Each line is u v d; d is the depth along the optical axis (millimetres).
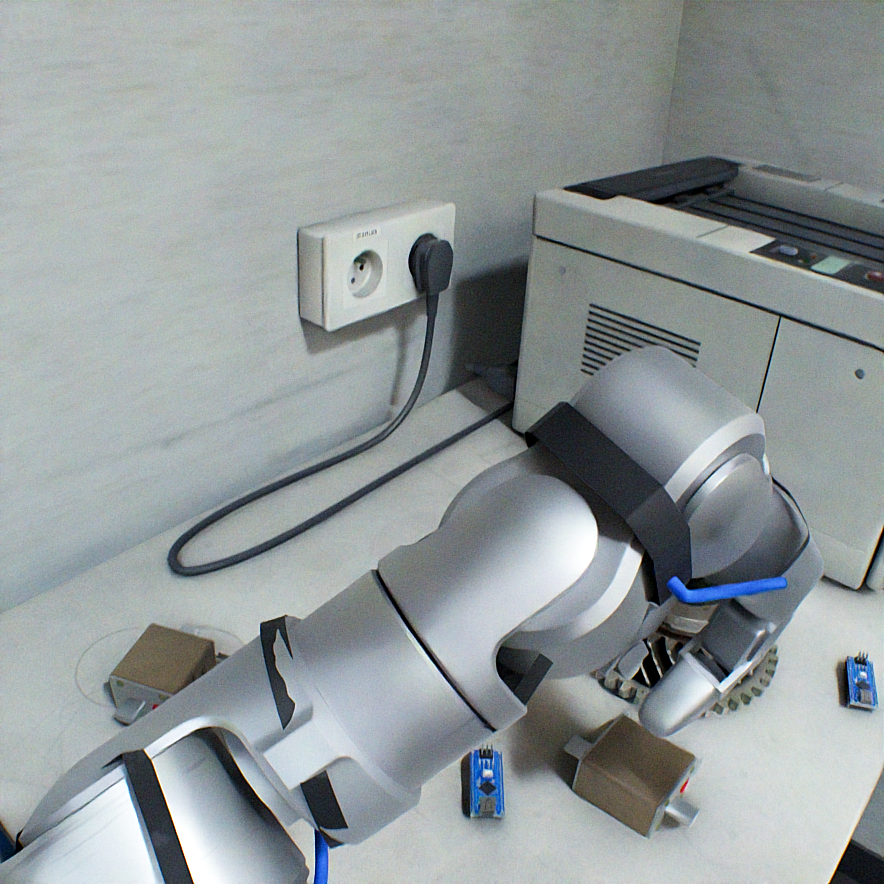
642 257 620
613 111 940
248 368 665
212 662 491
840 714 493
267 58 564
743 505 226
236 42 539
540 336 715
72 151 482
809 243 697
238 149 577
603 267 647
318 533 634
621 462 216
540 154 861
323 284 648
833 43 876
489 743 469
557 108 854
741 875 396
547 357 718
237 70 549
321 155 638
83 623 530
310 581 586
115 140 501
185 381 620
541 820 424
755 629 328
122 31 475
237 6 528
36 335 510
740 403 228
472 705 210
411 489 693
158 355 592
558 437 225
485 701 210
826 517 589
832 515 585
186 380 621
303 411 734
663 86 1009
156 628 492
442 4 671
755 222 744
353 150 662
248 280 631
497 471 235
